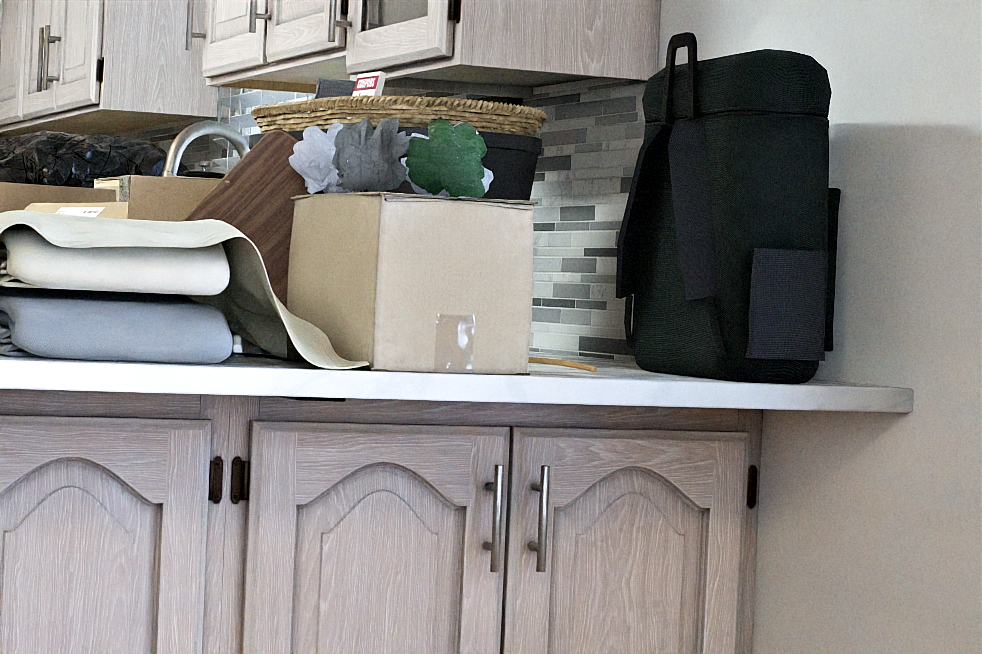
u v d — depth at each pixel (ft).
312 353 9.000
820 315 9.541
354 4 12.794
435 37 11.691
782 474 10.716
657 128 10.072
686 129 9.846
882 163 10.047
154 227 8.667
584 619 10.500
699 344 9.763
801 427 10.579
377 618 10.134
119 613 9.712
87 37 18.483
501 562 10.358
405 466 10.162
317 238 9.385
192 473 9.808
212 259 8.804
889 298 9.960
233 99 17.993
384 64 12.390
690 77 9.875
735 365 9.535
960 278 9.489
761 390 9.494
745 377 9.554
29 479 9.586
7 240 8.670
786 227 9.524
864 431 10.101
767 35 10.985
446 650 10.284
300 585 10.029
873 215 10.098
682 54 11.756
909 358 9.805
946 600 9.495
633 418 10.636
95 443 9.652
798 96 9.539
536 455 10.387
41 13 19.973
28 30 20.411
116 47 18.198
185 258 8.778
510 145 11.183
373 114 11.095
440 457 10.218
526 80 12.964
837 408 9.628
